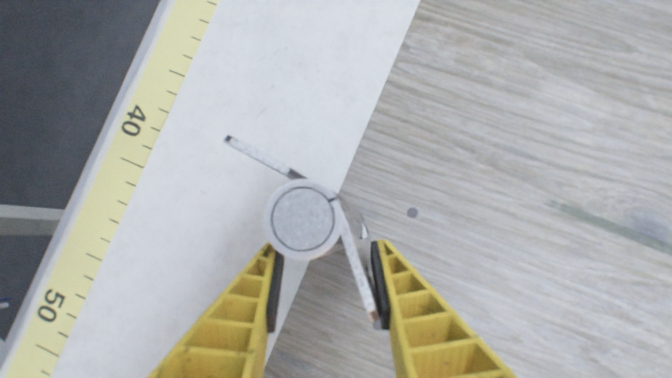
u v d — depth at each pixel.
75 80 1.220
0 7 1.269
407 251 0.213
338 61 0.228
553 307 0.203
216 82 0.234
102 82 1.211
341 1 0.231
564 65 0.214
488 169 0.213
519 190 0.210
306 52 0.230
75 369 0.226
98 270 0.230
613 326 0.200
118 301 0.228
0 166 1.219
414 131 0.218
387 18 0.227
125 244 0.230
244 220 0.225
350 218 0.134
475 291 0.208
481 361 0.099
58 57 1.233
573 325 0.202
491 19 0.220
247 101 0.231
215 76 0.234
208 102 0.233
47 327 0.230
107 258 0.230
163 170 0.232
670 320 0.198
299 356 0.214
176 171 0.231
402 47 0.223
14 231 0.630
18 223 0.628
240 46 0.234
